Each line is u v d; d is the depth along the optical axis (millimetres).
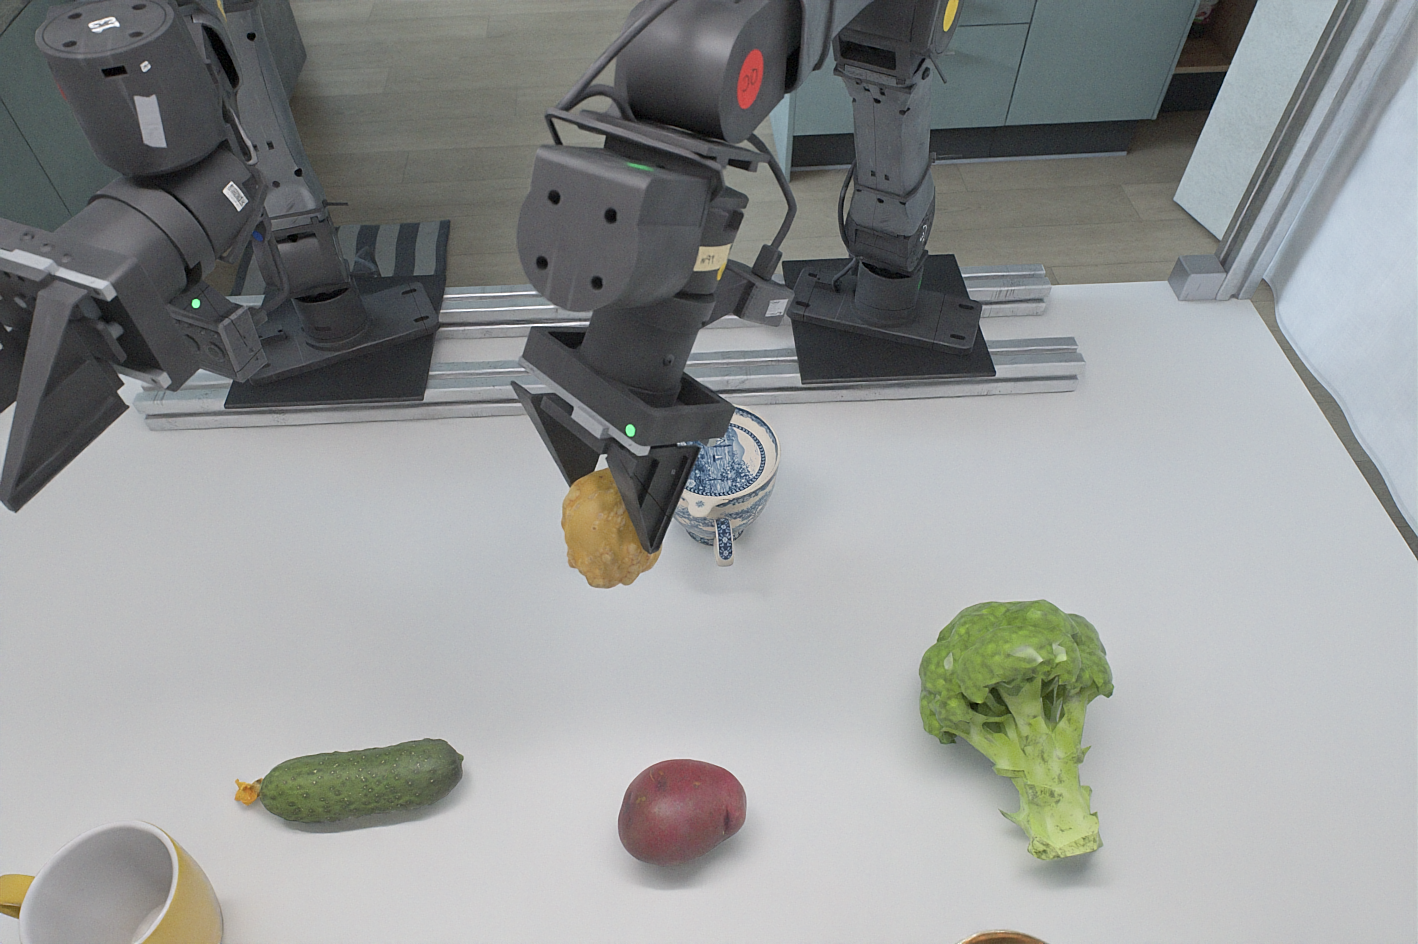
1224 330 1018
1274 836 678
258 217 528
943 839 680
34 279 424
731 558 760
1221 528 851
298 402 905
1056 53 2543
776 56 462
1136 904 651
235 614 810
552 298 416
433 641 790
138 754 731
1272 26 2260
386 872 672
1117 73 2597
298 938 645
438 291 1006
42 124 1962
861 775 711
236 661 781
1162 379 972
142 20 446
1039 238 2611
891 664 770
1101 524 856
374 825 693
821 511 870
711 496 770
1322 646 774
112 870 615
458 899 660
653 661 775
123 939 632
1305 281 976
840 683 760
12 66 1879
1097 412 944
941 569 828
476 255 2601
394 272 2550
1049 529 854
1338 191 937
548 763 721
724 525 761
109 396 471
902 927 644
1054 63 2564
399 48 3364
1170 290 1061
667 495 553
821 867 669
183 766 724
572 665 774
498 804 702
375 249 2615
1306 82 883
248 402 905
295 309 991
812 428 936
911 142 731
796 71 499
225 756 729
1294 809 690
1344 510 862
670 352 492
